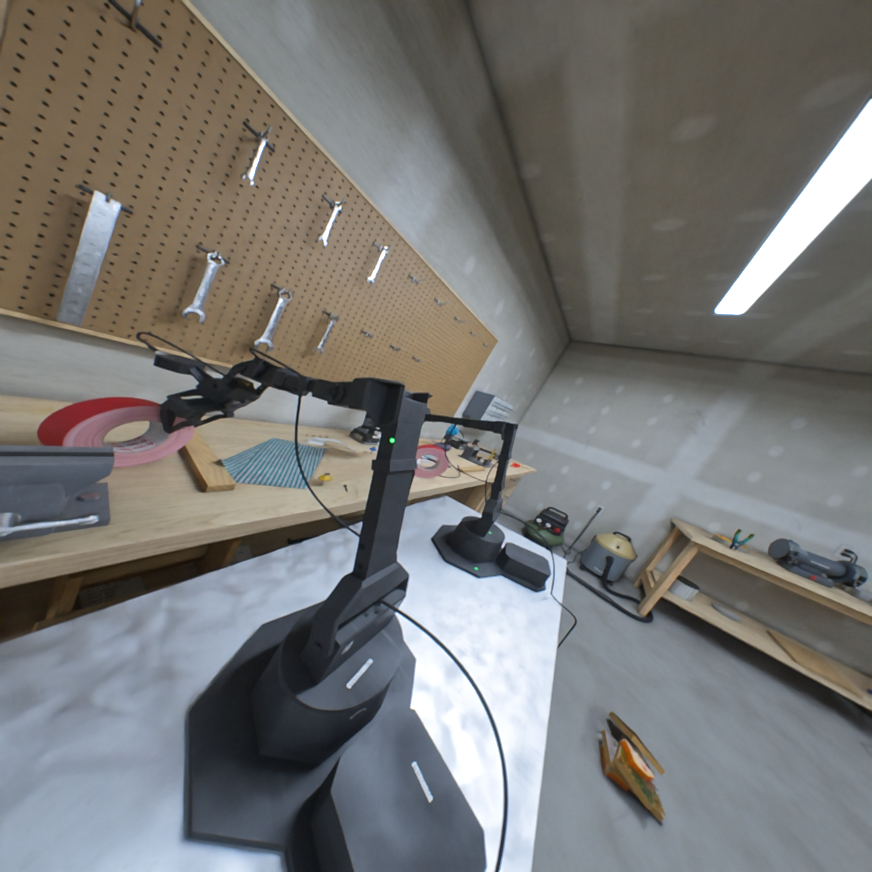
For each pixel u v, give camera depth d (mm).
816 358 1760
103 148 452
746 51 657
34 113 400
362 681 231
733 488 1981
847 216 926
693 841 718
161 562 725
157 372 658
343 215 752
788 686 1513
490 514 577
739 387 2059
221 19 483
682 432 2195
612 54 734
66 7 380
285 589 365
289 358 843
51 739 187
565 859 613
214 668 256
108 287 527
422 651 342
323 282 802
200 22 457
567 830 660
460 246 1137
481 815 218
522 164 1121
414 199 896
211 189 558
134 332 582
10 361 504
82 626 254
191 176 532
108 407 370
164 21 435
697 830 744
